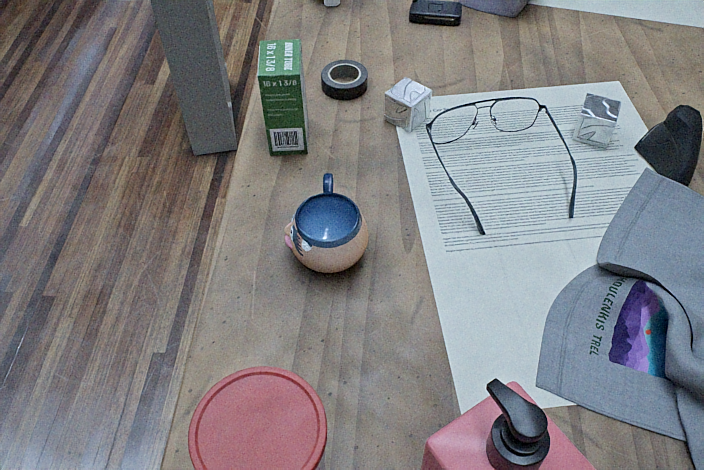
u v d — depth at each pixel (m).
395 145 0.763
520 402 0.365
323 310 0.619
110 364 1.542
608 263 0.587
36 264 1.734
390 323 0.609
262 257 0.661
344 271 0.648
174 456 0.532
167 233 1.795
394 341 0.597
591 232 0.674
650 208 0.690
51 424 1.449
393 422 0.547
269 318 0.614
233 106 2.136
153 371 1.528
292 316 0.615
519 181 0.722
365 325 0.608
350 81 0.840
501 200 0.705
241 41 2.368
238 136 2.043
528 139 0.765
